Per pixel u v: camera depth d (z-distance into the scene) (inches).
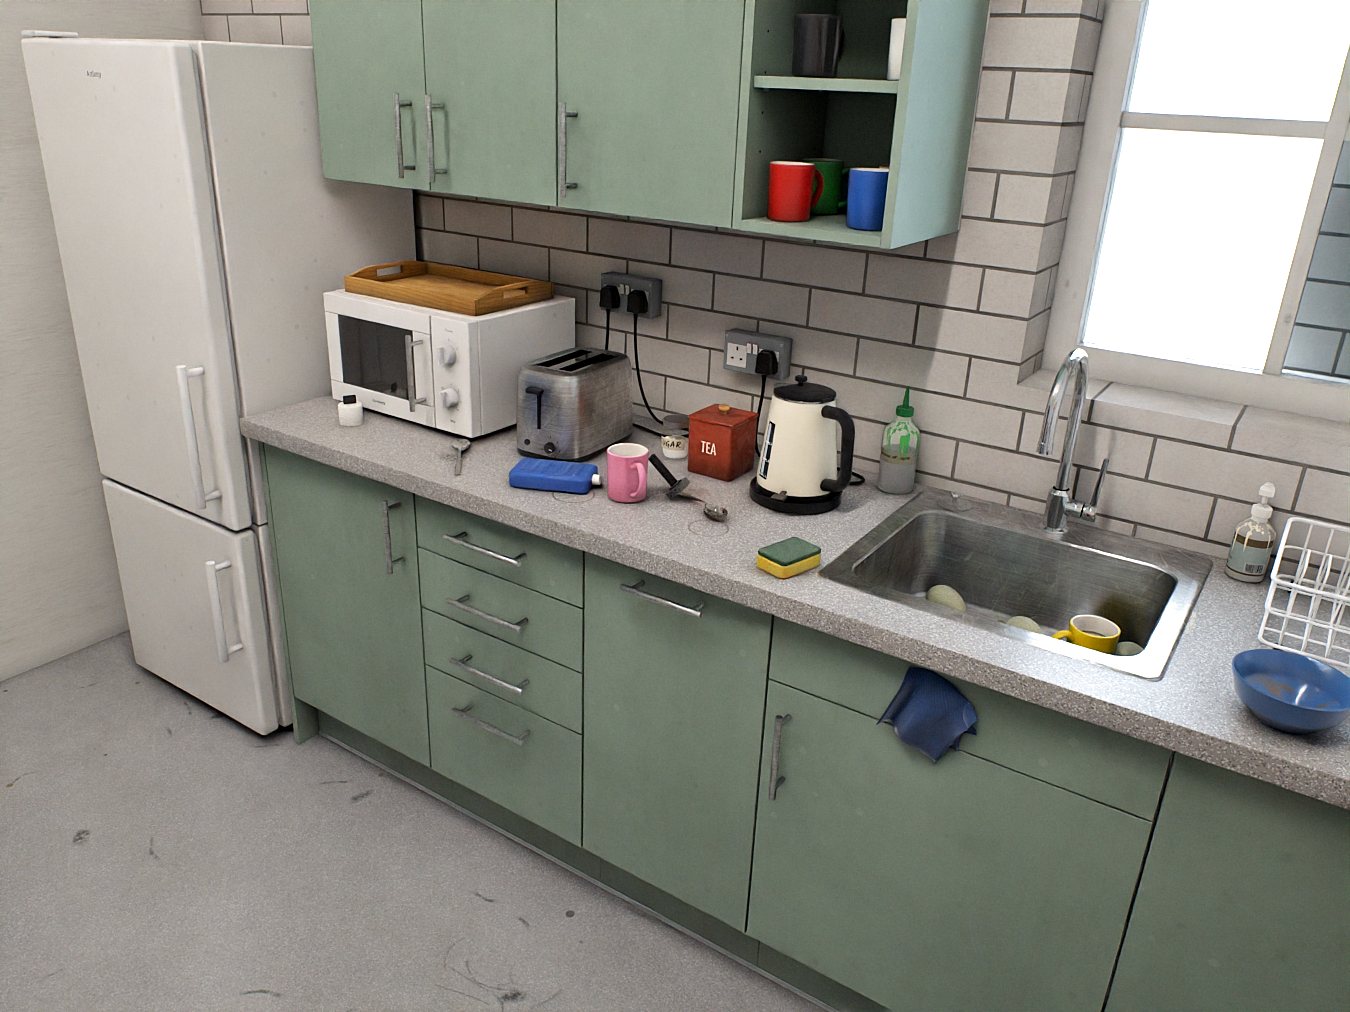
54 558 117.19
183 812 96.55
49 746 104.97
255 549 98.68
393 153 87.45
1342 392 70.44
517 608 81.06
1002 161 72.43
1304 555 69.10
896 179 63.88
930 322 78.89
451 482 79.80
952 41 65.59
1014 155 71.87
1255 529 67.34
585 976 80.72
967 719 60.47
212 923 84.23
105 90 86.89
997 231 74.06
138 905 85.71
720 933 82.89
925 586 79.64
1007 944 64.46
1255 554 67.56
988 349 76.99
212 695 108.64
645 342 94.67
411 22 82.02
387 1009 77.18
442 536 83.61
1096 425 74.22
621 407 87.82
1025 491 78.66
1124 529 75.31
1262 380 72.96
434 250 106.33
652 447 89.12
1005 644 59.60
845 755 67.18
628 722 77.82
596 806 82.87
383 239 102.21
